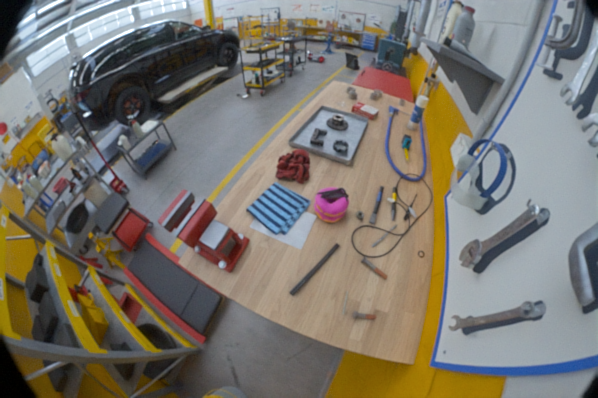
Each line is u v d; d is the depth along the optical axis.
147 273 1.113
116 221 1.055
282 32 7.866
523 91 0.211
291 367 0.940
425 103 0.834
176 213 0.436
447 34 0.482
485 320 0.180
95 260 1.131
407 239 0.572
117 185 1.558
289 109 2.785
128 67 1.766
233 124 2.501
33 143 1.528
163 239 1.415
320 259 0.527
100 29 3.360
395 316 0.428
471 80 0.391
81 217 1.184
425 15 1.125
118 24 4.104
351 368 0.699
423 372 0.287
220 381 0.819
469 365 0.174
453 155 0.514
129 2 3.706
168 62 2.431
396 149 0.855
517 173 0.236
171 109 3.077
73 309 0.298
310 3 6.230
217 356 0.930
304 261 0.522
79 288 0.545
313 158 0.778
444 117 0.750
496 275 0.227
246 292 0.458
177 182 1.821
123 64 1.670
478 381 0.142
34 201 0.514
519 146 0.235
